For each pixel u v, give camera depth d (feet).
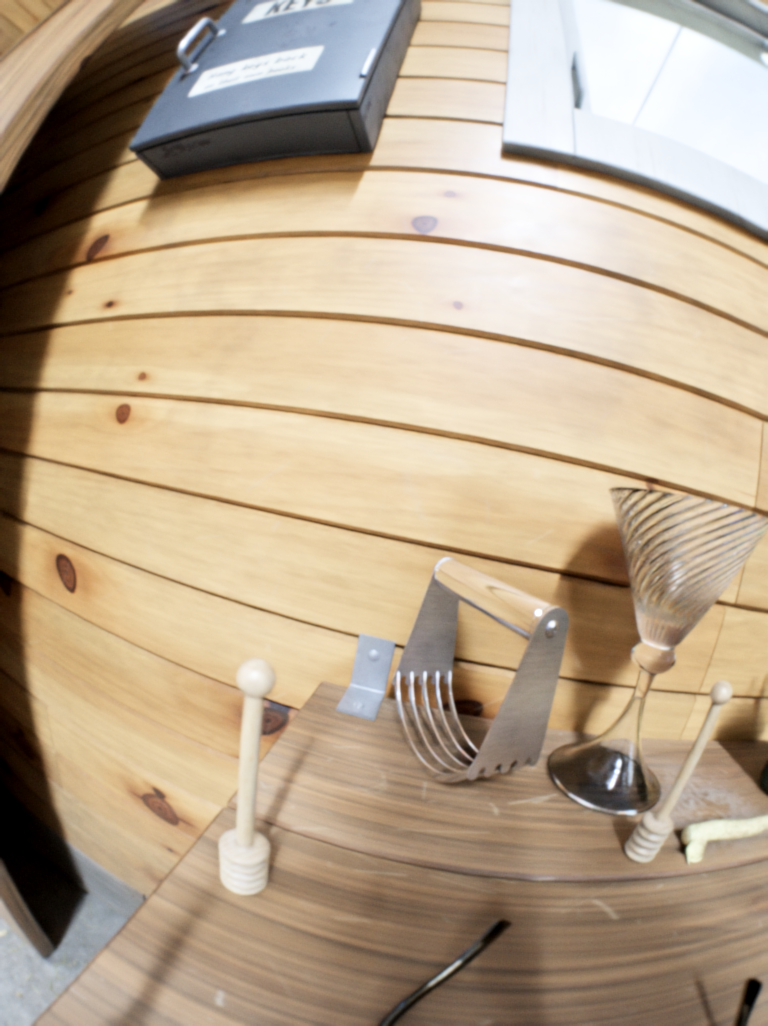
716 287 0.856
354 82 0.761
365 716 0.936
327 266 1.066
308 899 0.403
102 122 1.249
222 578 1.163
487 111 0.940
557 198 0.932
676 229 0.865
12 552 1.376
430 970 0.303
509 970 0.297
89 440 1.248
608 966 0.273
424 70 0.961
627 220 0.896
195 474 1.166
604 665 0.981
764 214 0.727
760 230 0.759
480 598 0.764
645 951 0.281
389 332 1.045
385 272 1.038
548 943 0.336
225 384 1.136
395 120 0.998
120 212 1.209
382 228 1.032
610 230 0.911
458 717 1.013
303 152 1.027
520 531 1.011
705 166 0.757
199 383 1.152
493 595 0.735
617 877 0.452
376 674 1.067
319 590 1.110
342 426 1.079
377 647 1.063
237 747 1.191
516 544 1.015
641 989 0.216
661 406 0.924
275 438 1.114
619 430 0.951
